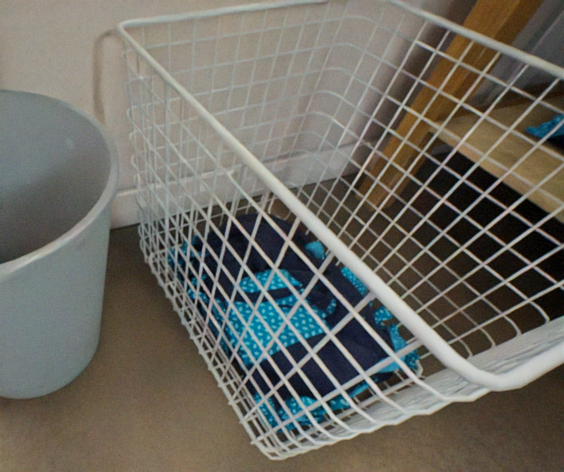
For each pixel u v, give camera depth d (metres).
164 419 0.559
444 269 0.758
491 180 0.943
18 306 0.345
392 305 0.211
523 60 0.429
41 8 0.467
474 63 0.604
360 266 0.226
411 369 0.622
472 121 0.685
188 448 0.536
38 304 0.360
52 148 0.495
